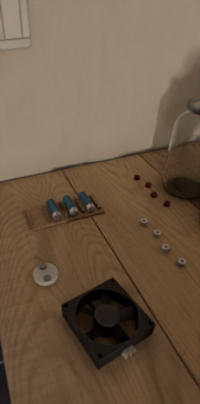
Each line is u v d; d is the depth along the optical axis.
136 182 0.577
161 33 0.510
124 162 0.638
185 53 0.549
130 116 0.600
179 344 0.328
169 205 0.514
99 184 0.577
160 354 0.320
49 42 0.463
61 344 0.333
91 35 0.476
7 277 0.409
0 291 0.392
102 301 0.352
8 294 0.387
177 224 0.480
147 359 0.316
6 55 0.455
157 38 0.514
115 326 0.328
